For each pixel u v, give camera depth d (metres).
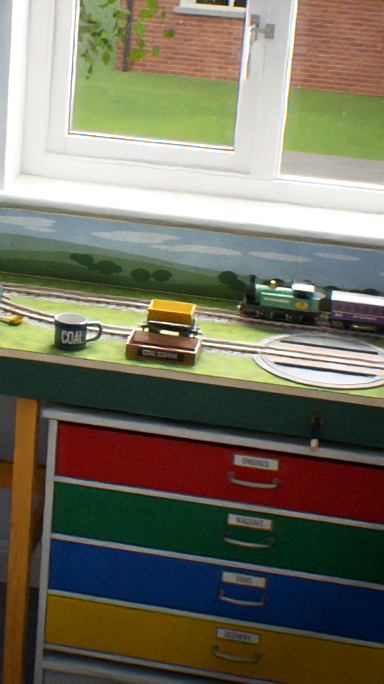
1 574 4.242
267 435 3.462
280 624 3.570
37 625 3.713
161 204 3.898
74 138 4.061
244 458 3.474
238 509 3.516
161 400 3.448
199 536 3.554
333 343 3.609
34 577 4.222
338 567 3.499
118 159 4.050
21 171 4.101
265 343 3.589
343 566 3.495
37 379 3.501
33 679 3.822
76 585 3.660
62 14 3.976
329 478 3.444
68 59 4.006
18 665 3.743
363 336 3.666
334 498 3.455
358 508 3.449
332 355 3.526
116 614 3.658
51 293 3.816
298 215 3.867
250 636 3.593
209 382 3.411
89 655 3.704
